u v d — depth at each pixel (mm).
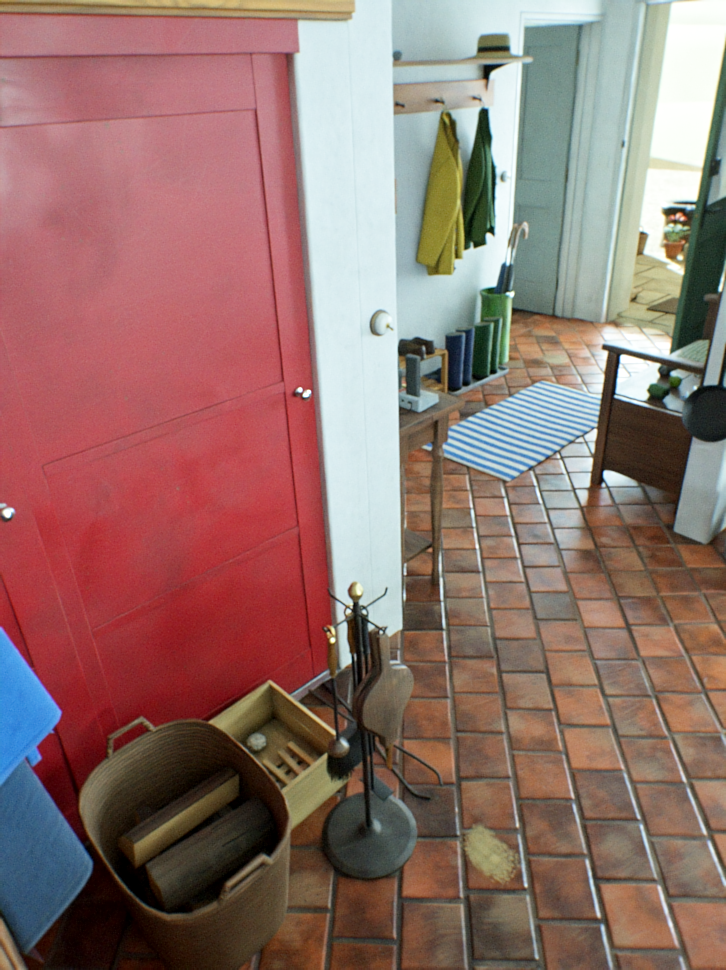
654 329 5436
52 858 1253
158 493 1729
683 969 1600
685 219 7128
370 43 1673
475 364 4620
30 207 1323
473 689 2342
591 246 5427
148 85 1389
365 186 1806
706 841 1862
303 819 1935
